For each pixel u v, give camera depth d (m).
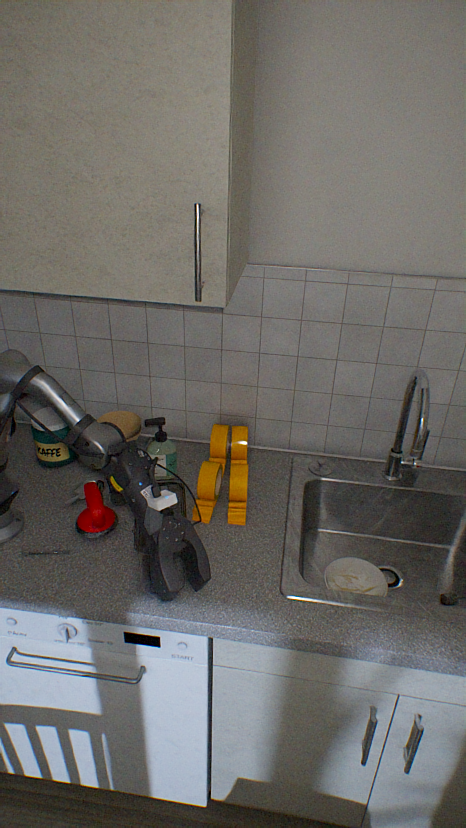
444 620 1.121
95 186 0.978
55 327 1.503
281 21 1.094
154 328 1.461
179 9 0.831
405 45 1.085
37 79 0.906
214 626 1.097
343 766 1.352
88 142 0.943
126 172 0.958
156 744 1.407
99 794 1.669
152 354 1.502
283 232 1.295
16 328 1.522
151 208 0.983
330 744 1.314
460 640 1.084
